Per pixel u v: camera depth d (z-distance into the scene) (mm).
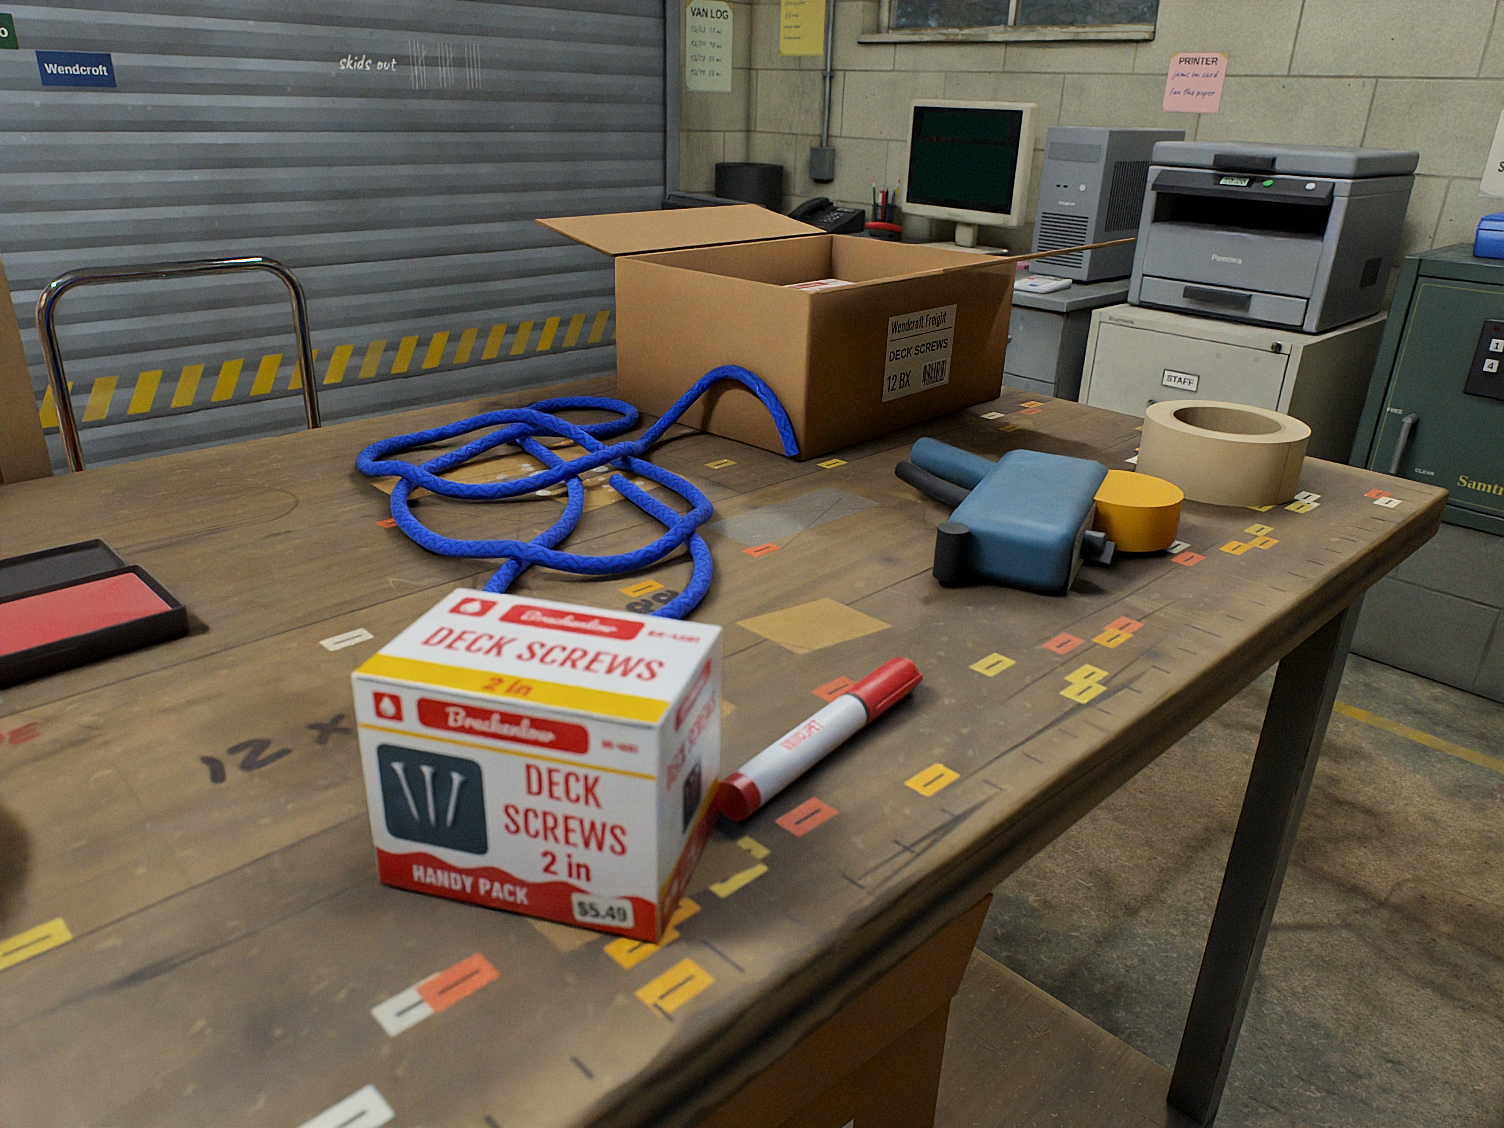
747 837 416
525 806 352
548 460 798
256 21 2653
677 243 992
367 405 3127
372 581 618
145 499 726
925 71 3334
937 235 3458
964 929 880
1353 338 2386
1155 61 2841
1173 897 1710
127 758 452
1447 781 2032
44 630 523
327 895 380
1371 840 1860
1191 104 2804
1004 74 3152
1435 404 2239
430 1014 333
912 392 929
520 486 737
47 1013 328
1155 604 623
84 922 364
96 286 2571
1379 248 2384
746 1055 350
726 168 3673
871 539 701
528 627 383
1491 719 2246
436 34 2971
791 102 3738
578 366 3609
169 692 501
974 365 993
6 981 339
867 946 386
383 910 374
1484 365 2148
